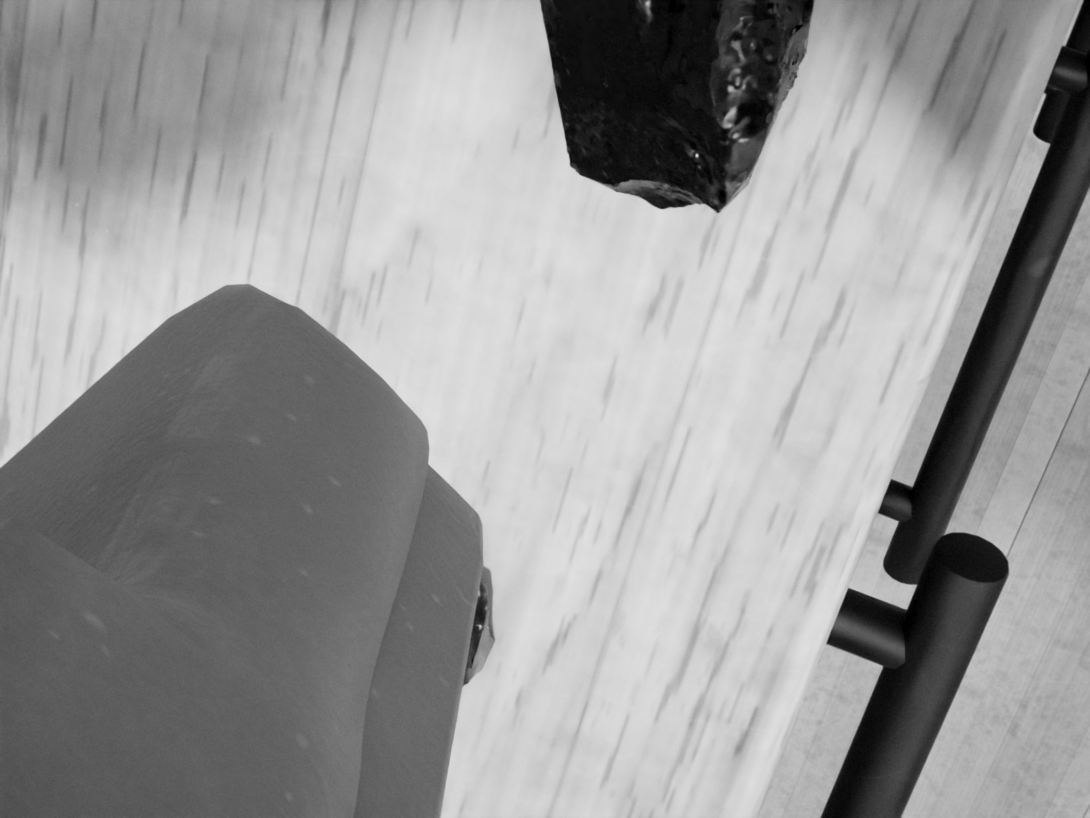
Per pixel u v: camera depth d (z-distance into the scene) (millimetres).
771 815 1435
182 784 53
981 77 236
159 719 54
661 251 257
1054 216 572
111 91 268
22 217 281
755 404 264
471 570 74
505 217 261
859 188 247
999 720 1348
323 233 269
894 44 237
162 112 268
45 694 51
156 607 58
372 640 65
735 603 278
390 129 260
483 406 275
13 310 289
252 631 60
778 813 1432
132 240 278
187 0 259
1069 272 1195
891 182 245
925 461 621
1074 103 558
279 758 56
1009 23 233
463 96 255
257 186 269
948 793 1386
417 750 64
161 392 72
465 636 71
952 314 254
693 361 263
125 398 74
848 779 397
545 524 281
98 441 72
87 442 73
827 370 259
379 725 63
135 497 66
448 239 265
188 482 66
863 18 237
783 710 285
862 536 271
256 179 268
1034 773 1360
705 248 256
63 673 52
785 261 253
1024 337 594
